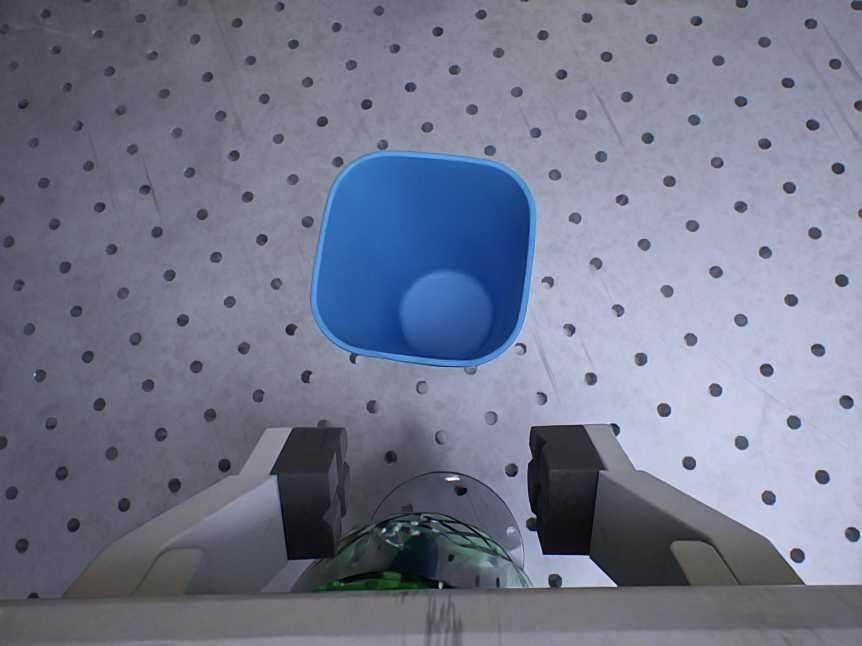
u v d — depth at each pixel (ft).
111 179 0.894
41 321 0.856
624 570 0.271
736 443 0.787
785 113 0.839
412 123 0.878
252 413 0.806
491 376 0.793
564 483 0.279
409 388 0.798
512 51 0.890
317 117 0.891
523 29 0.896
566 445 0.299
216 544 0.243
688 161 0.835
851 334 0.771
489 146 0.865
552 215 0.833
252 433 0.801
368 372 0.806
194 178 0.885
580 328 0.798
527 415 0.779
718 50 0.866
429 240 0.708
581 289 0.808
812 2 0.870
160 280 0.856
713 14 0.878
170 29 0.941
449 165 0.517
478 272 0.778
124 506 0.808
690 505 0.245
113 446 0.811
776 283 0.791
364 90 0.895
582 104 0.864
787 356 0.771
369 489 0.775
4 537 0.796
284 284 0.841
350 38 0.915
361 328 0.602
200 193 0.879
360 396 0.800
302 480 0.275
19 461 0.816
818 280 0.788
